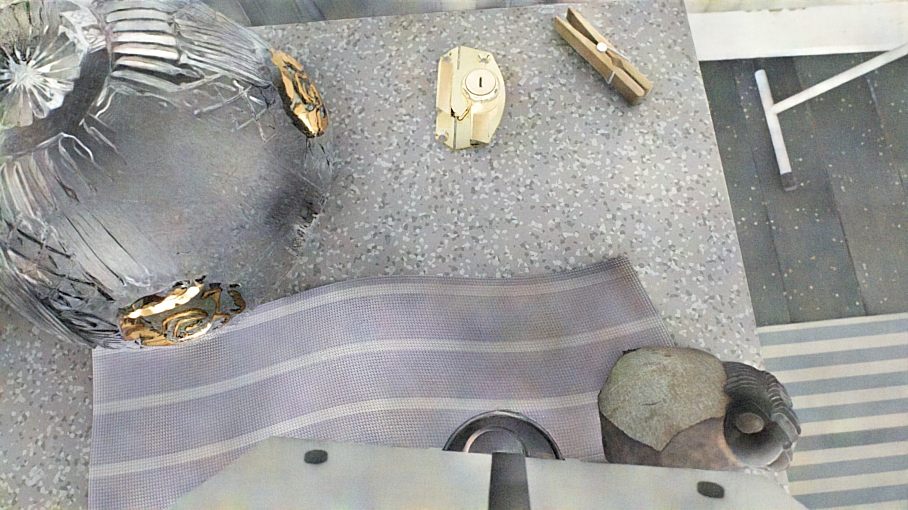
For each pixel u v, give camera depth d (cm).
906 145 124.5
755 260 118.0
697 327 25.1
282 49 30.6
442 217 27.2
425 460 12.8
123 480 24.0
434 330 25.4
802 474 104.3
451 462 12.8
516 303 25.6
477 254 26.6
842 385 108.8
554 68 29.5
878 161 123.6
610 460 19.8
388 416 24.4
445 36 30.4
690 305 25.4
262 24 115.3
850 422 106.7
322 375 25.1
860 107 127.9
